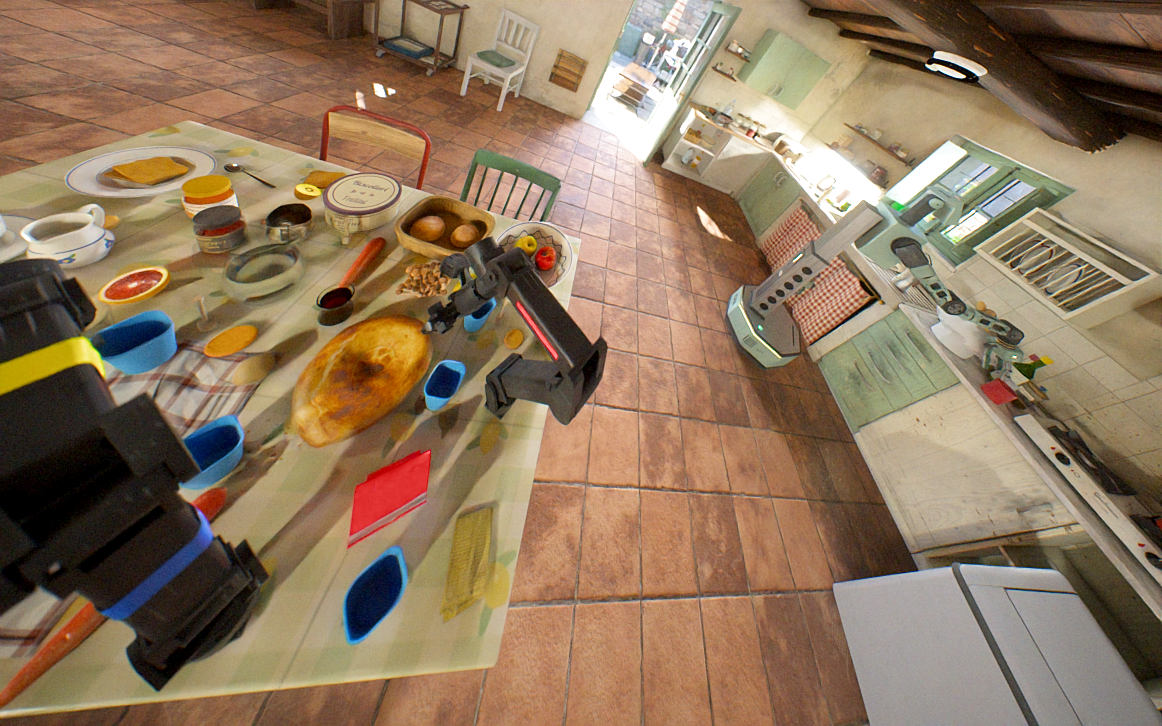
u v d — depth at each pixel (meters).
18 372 0.254
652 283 2.104
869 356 1.864
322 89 2.129
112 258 0.583
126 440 0.247
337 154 1.775
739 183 3.767
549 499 1.071
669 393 1.558
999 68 1.414
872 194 2.808
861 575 1.315
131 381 0.487
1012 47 1.362
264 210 0.764
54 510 0.232
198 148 0.808
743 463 1.455
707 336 1.958
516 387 0.570
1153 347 1.373
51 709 0.315
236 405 0.514
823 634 1.118
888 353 1.815
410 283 0.784
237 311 0.603
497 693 0.766
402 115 2.293
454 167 2.116
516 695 0.775
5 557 0.209
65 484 0.237
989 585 0.925
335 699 0.680
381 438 0.558
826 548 1.336
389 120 1.134
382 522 0.488
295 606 0.409
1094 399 1.447
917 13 1.283
